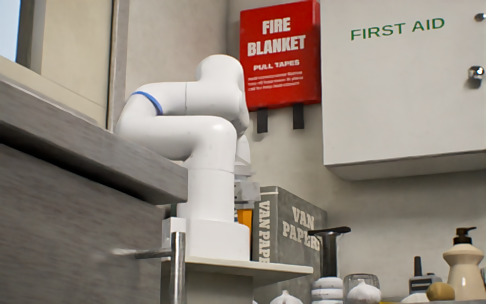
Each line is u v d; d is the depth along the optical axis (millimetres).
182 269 1007
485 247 2374
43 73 2062
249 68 2683
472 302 1899
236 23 2787
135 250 1031
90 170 975
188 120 1778
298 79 2624
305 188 2573
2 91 852
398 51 2427
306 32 2657
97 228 980
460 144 2307
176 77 2514
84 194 970
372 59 2444
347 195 2529
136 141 1769
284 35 2676
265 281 1749
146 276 1042
